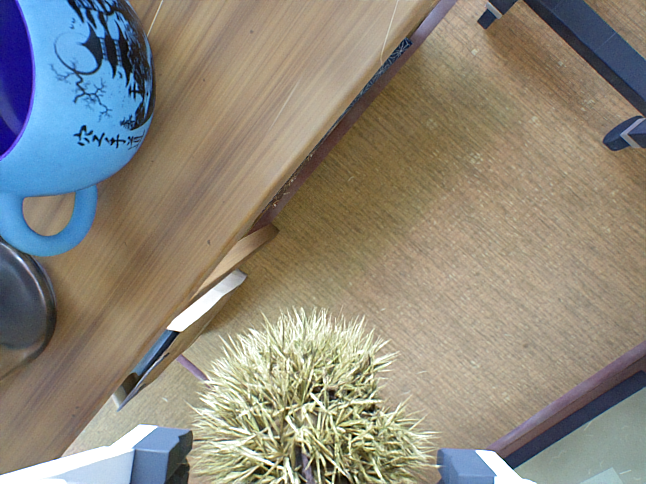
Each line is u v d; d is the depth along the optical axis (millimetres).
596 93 741
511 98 770
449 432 980
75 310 223
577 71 738
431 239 870
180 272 202
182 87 178
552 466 852
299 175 893
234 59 170
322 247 925
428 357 941
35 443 256
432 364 943
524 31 738
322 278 945
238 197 186
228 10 165
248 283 989
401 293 915
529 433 937
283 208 921
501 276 859
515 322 878
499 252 848
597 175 774
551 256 828
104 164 157
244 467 91
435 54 777
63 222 209
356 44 159
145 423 1180
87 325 224
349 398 95
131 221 201
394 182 855
